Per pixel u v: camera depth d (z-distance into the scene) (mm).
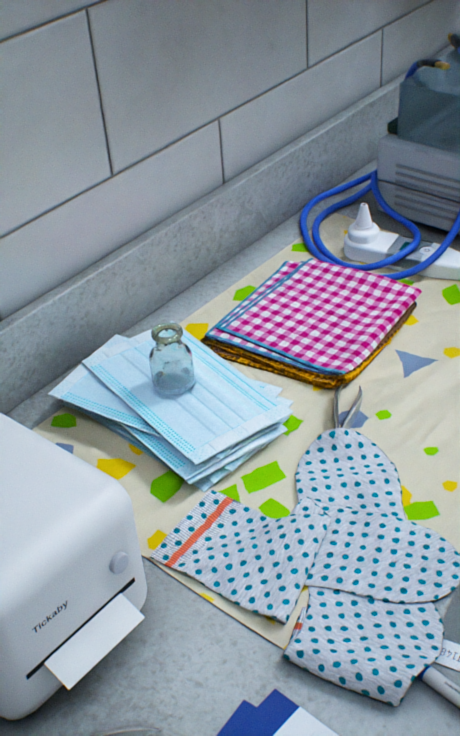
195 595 669
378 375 847
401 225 1054
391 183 1034
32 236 813
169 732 587
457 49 1015
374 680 587
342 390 834
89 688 616
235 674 616
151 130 880
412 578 660
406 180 1015
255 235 1043
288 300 927
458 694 581
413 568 667
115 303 903
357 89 1127
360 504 721
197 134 932
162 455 753
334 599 652
